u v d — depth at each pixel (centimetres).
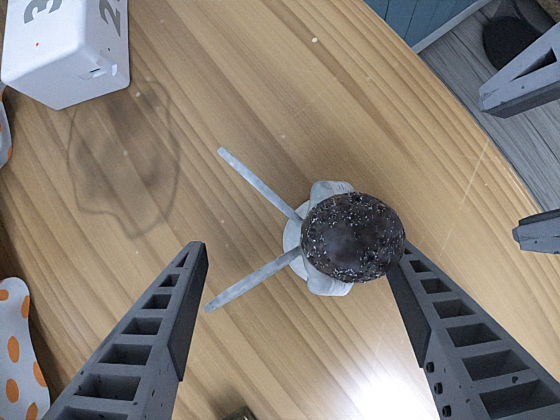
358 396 16.6
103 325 18.3
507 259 16.4
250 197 18.0
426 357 8.6
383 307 16.9
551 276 16.0
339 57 18.2
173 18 19.5
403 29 84.7
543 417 5.5
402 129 17.5
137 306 9.7
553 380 6.2
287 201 17.8
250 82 18.6
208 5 19.3
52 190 19.4
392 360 16.6
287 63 18.5
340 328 17.0
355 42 18.2
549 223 5.9
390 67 17.9
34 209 19.4
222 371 17.4
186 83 19.0
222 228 18.1
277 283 17.5
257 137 18.3
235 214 18.0
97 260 18.6
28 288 19.0
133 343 8.4
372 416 16.4
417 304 9.2
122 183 18.9
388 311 16.8
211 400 17.3
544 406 6.1
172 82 19.1
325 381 16.8
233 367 17.4
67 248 18.9
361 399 16.6
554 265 16.0
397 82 17.8
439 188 17.1
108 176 19.0
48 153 19.6
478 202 16.8
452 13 97.0
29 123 20.0
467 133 17.2
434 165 17.2
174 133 18.8
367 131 17.7
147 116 19.1
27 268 19.1
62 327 18.5
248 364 17.3
